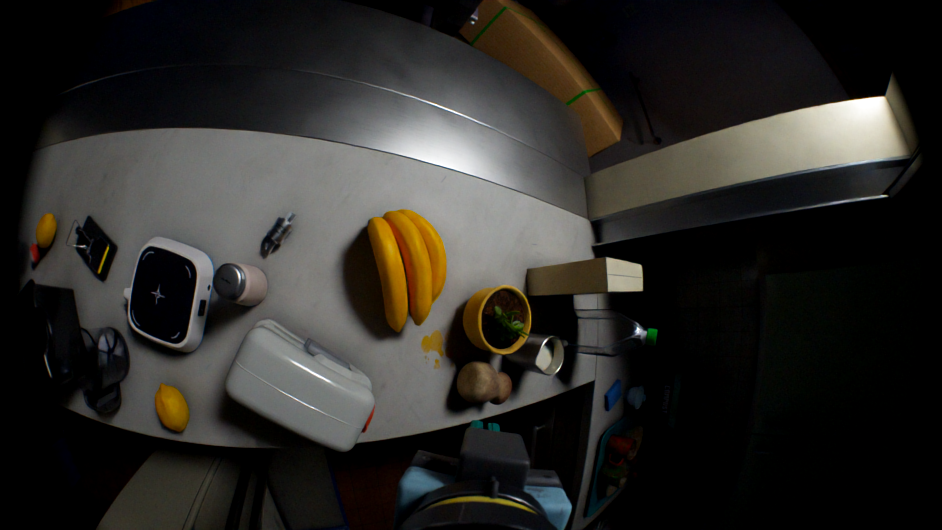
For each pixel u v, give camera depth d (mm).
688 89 844
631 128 1179
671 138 986
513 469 93
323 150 347
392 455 1208
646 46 982
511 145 586
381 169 405
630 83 1136
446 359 450
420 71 455
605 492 783
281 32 272
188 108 192
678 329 975
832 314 264
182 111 186
